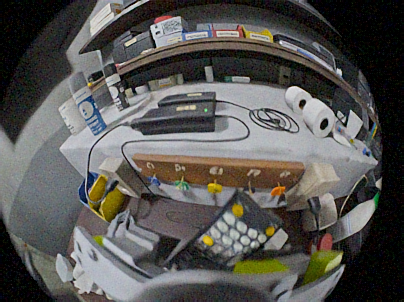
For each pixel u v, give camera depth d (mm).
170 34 304
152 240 60
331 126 89
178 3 182
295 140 128
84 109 206
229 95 291
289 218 190
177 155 173
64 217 370
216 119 197
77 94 170
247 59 414
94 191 292
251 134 153
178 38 319
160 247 62
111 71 264
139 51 370
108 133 258
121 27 272
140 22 300
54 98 276
